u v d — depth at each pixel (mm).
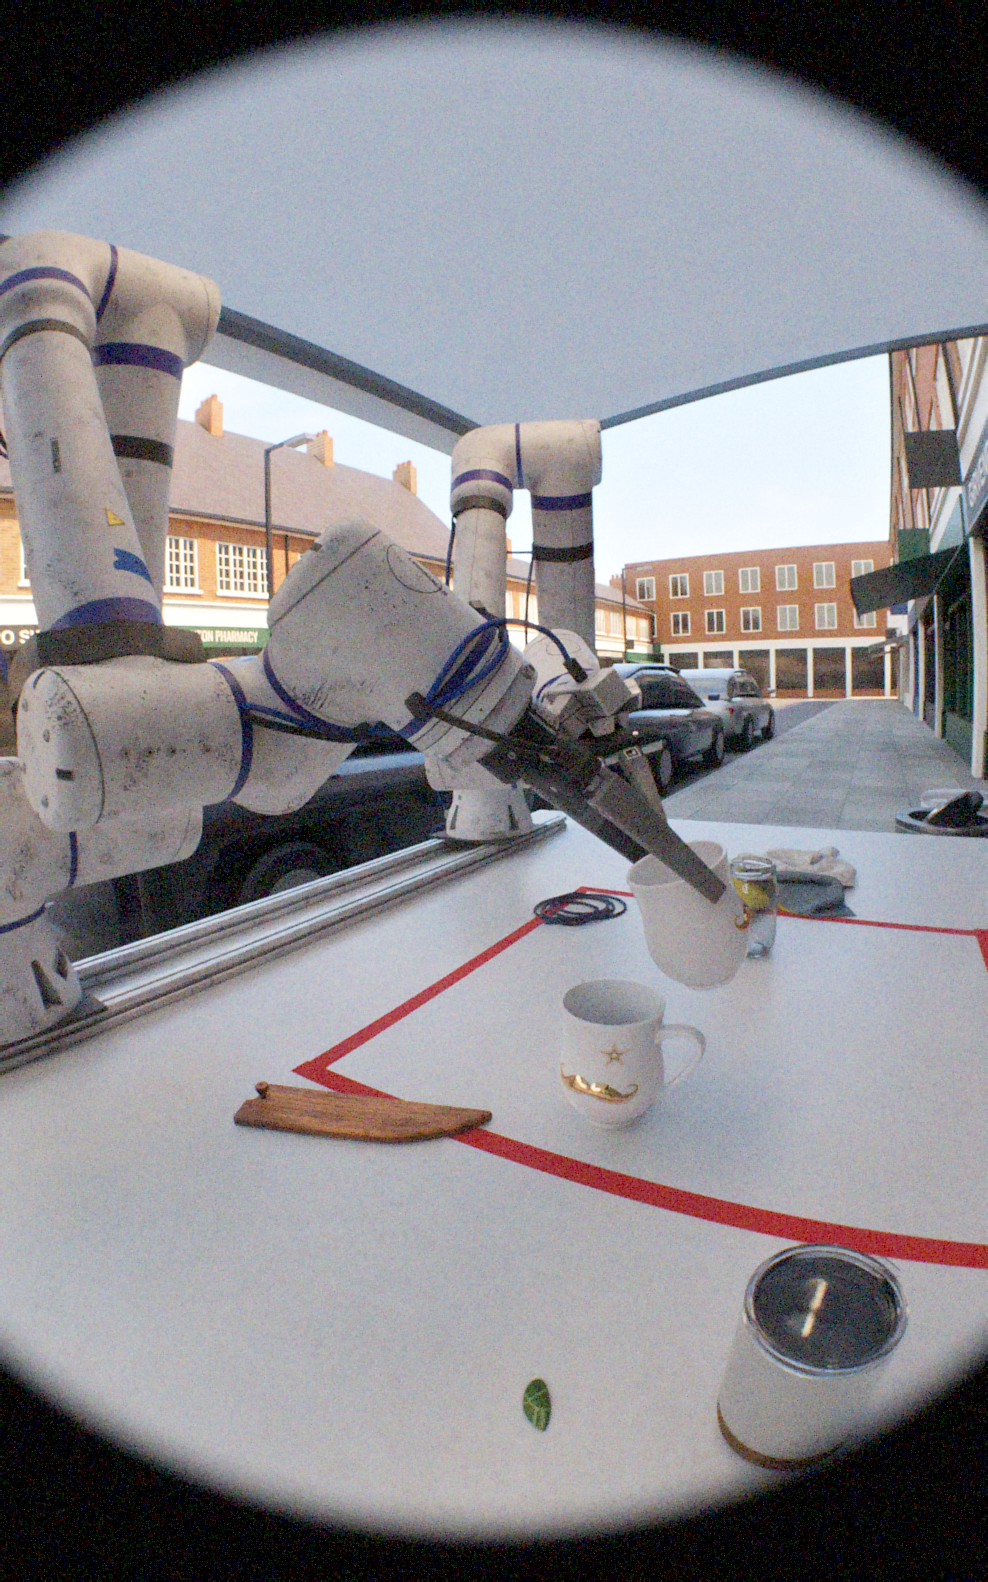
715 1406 236
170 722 358
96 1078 552
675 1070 564
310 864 2762
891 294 1654
